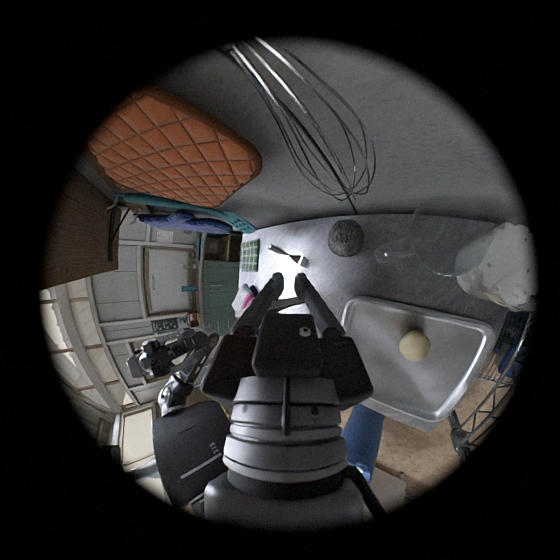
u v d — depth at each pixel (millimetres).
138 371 178
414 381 151
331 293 285
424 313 149
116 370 796
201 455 154
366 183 145
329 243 243
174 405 274
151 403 1138
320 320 120
